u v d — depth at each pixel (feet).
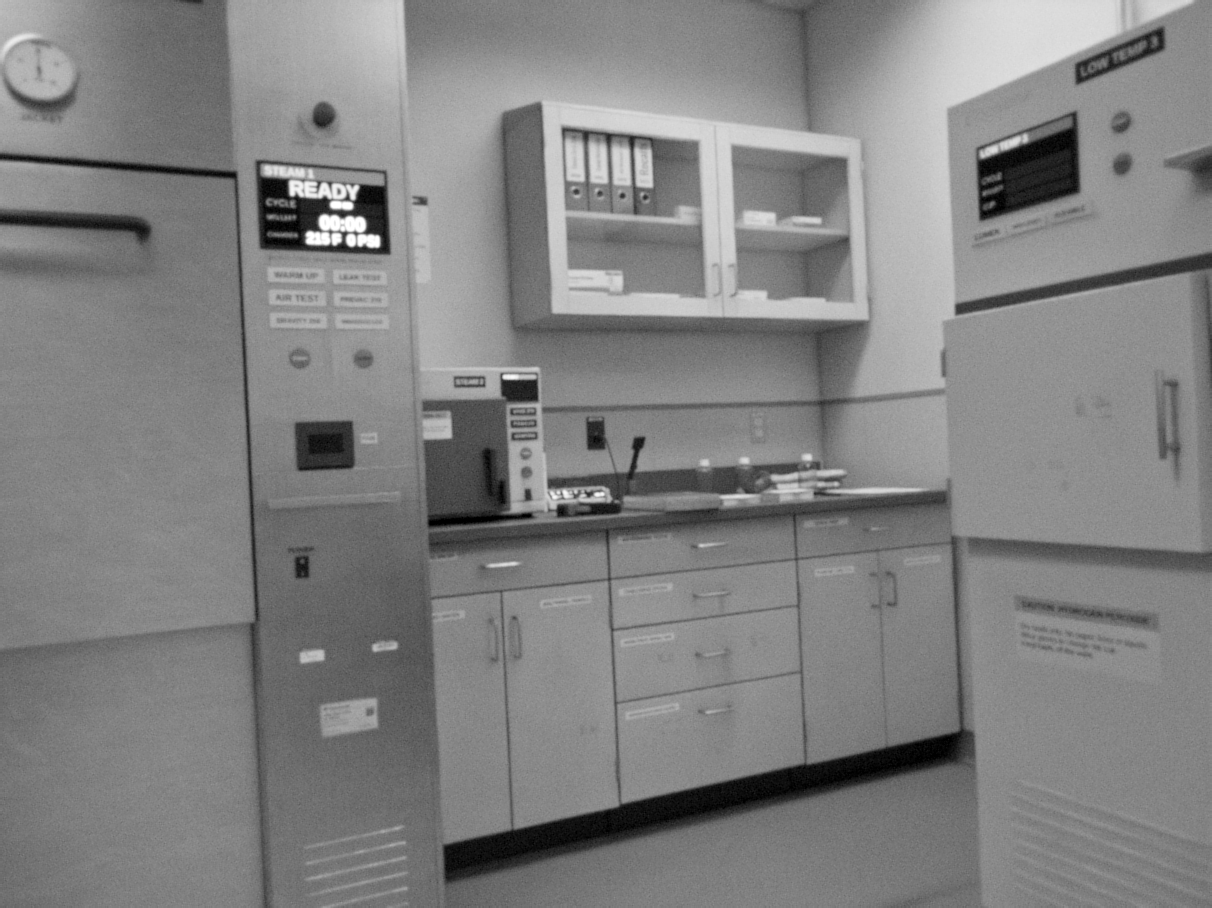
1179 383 5.255
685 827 9.473
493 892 8.249
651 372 11.921
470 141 10.972
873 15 11.845
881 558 10.528
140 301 5.551
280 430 5.842
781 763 9.929
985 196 6.521
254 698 6.052
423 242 10.715
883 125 11.777
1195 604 5.395
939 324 11.134
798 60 12.943
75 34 5.407
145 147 5.550
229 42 5.751
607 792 9.085
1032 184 6.192
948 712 10.907
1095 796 5.998
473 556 8.562
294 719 5.852
